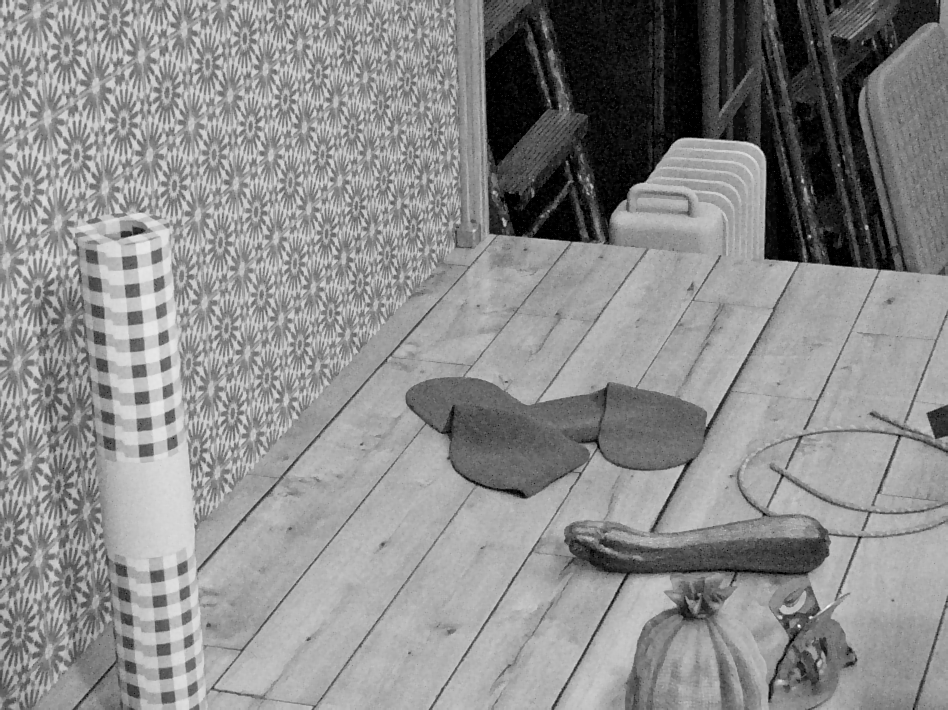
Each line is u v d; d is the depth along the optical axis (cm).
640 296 208.5
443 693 150.4
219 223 169.6
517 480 175.4
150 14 155.8
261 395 180.1
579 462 178.1
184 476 139.6
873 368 193.6
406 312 206.6
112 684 152.4
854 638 155.2
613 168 417.1
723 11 409.1
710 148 342.0
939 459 178.4
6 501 144.1
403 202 205.7
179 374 137.6
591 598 160.8
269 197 177.7
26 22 140.4
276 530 170.8
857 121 430.3
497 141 424.8
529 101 419.2
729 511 171.7
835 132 397.2
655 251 218.1
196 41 162.9
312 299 188.0
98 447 138.3
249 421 178.4
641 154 413.8
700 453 180.3
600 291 209.8
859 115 392.8
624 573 163.8
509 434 181.5
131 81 154.2
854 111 429.1
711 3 344.7
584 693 150.0
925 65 406.3
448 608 160.1
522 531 169.7
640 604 159.9
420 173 209.1
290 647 156.0
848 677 150.9
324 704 149.6
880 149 390.3
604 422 182.8
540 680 151.5
